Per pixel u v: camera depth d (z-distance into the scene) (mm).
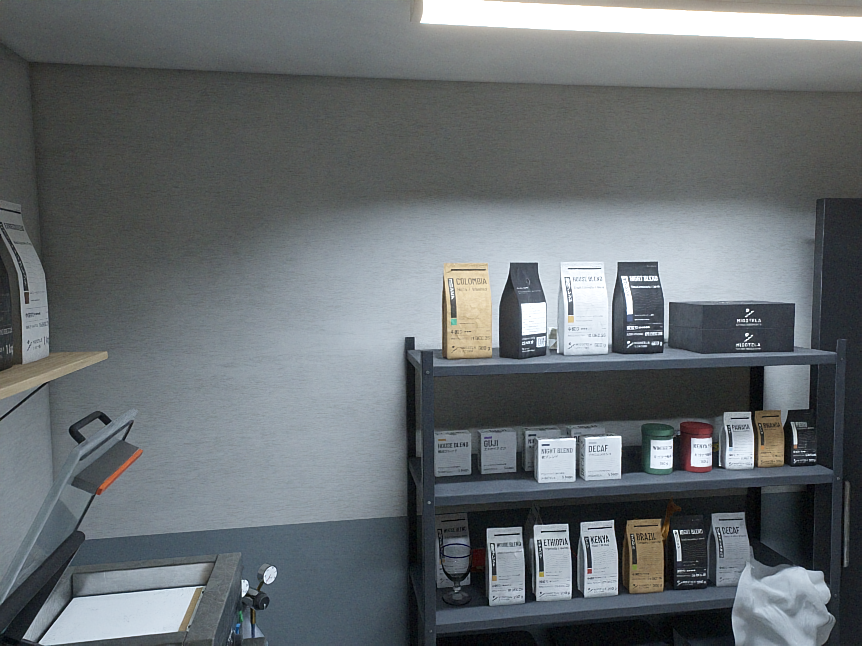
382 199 2027
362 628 2116
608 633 2085
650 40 1701
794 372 2292
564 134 2103
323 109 1980
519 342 1813
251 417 2013
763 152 2214
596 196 2134
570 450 1834
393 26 1582
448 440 1891
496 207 2085
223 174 1949
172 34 1633
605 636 2069
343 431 2060
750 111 2196
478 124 2057
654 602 1862
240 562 1659
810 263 2271
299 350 2021
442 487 1799
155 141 1913
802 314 2281
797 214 2250
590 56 1820
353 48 1735
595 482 1832
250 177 1961
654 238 2176
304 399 2034
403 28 1595
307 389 2033
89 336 1924
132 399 1955
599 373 2180
